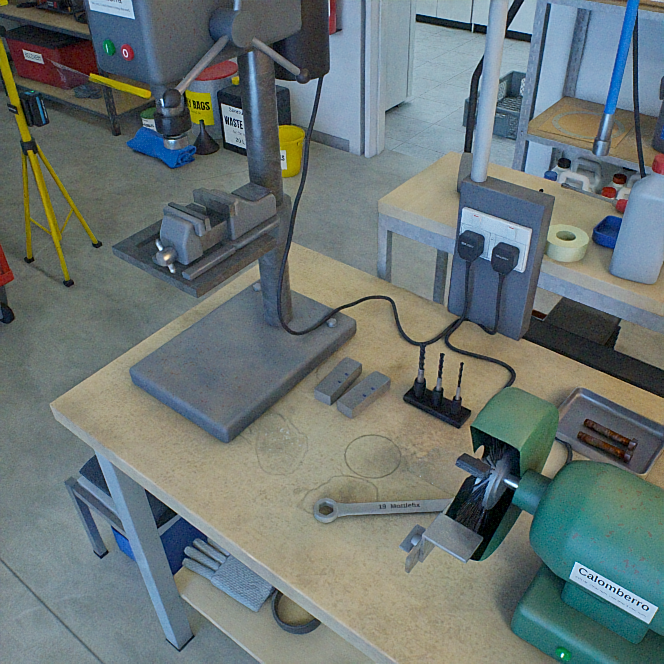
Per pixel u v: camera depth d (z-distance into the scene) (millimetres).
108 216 3121
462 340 1158
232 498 919
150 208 3167
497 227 1046
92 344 2418
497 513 815
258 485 935
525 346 1142
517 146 2466
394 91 3895
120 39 712
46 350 2399
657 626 618
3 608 1645
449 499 900
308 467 957
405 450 976
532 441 690
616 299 1029
